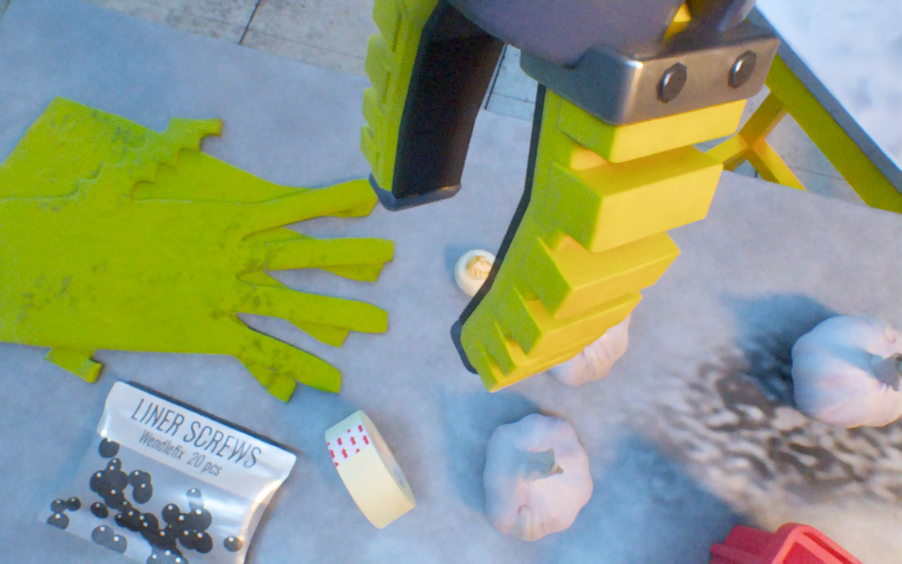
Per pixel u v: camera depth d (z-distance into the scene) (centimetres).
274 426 34.5
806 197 37.5
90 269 36.4
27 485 34.0
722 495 33.0
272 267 36.2
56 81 40.8
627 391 34.6
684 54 7.3
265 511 33.3
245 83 40.5
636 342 35.3
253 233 37.1
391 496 28.8
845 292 35.8
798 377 32.1
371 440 29.2
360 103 39.9
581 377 31.9
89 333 35.4
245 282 36.0
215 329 35.2
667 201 8.9
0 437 34.7
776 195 37.5
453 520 33.0
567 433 30.7
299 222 37.8
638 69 7.0
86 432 34.7
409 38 12.0
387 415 34.5
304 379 34.6
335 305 35.5
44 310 35.8
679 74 7.3
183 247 36.7
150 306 35.9
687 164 9.0
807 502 32.8
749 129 117.4
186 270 36.3
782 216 37.2
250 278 36.4
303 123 39.6
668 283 36.2
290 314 35.4
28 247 36.9
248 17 147.1
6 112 40.2
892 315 35.4
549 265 9.7
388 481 28.5
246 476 32.2
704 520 32.7
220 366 35.5
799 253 36.5
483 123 39.3
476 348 13.0
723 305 35.8
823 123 50.0
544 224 9.6
